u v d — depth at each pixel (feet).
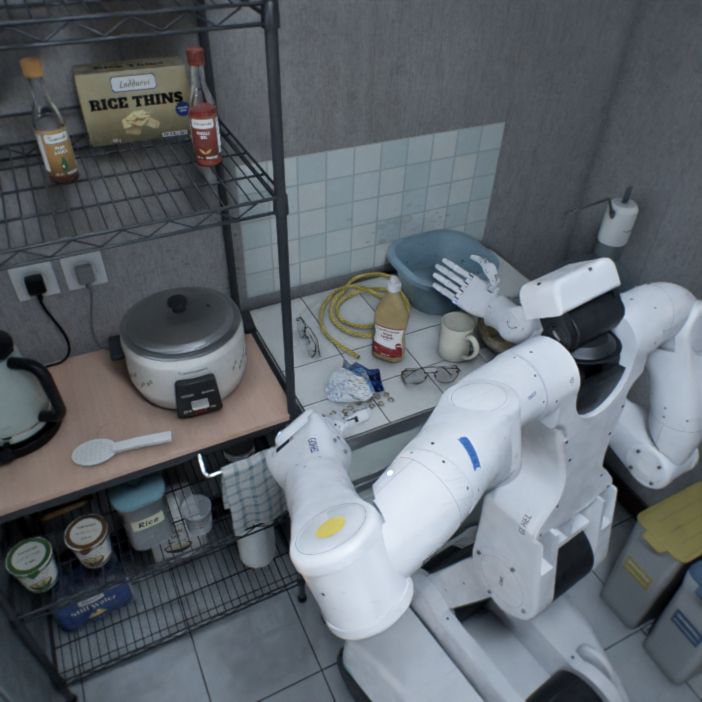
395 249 5.330
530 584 3.371
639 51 5.352
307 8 4.051
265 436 6.216
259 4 2.656
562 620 4.775
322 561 1.703
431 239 5.546
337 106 4.563
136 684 5.509
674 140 5.283
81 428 4.216
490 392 2.412
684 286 5.588
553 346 2.690
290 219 4.972
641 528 5.381
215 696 5.450
